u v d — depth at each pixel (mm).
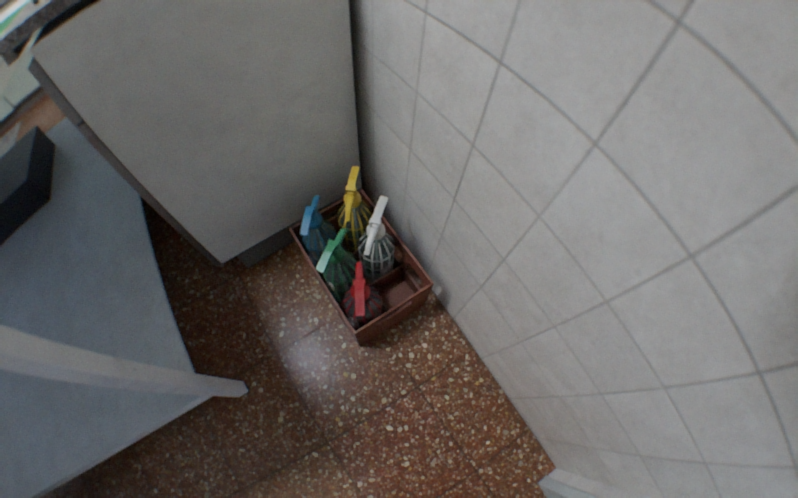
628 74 208
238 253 924
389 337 953
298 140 706
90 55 286
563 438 683
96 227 806
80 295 721
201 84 452
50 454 539
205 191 657
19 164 744
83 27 248
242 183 711
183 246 1040
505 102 358
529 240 468
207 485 758
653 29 164
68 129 996
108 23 270
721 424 255
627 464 475
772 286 166
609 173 285
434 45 400
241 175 689
